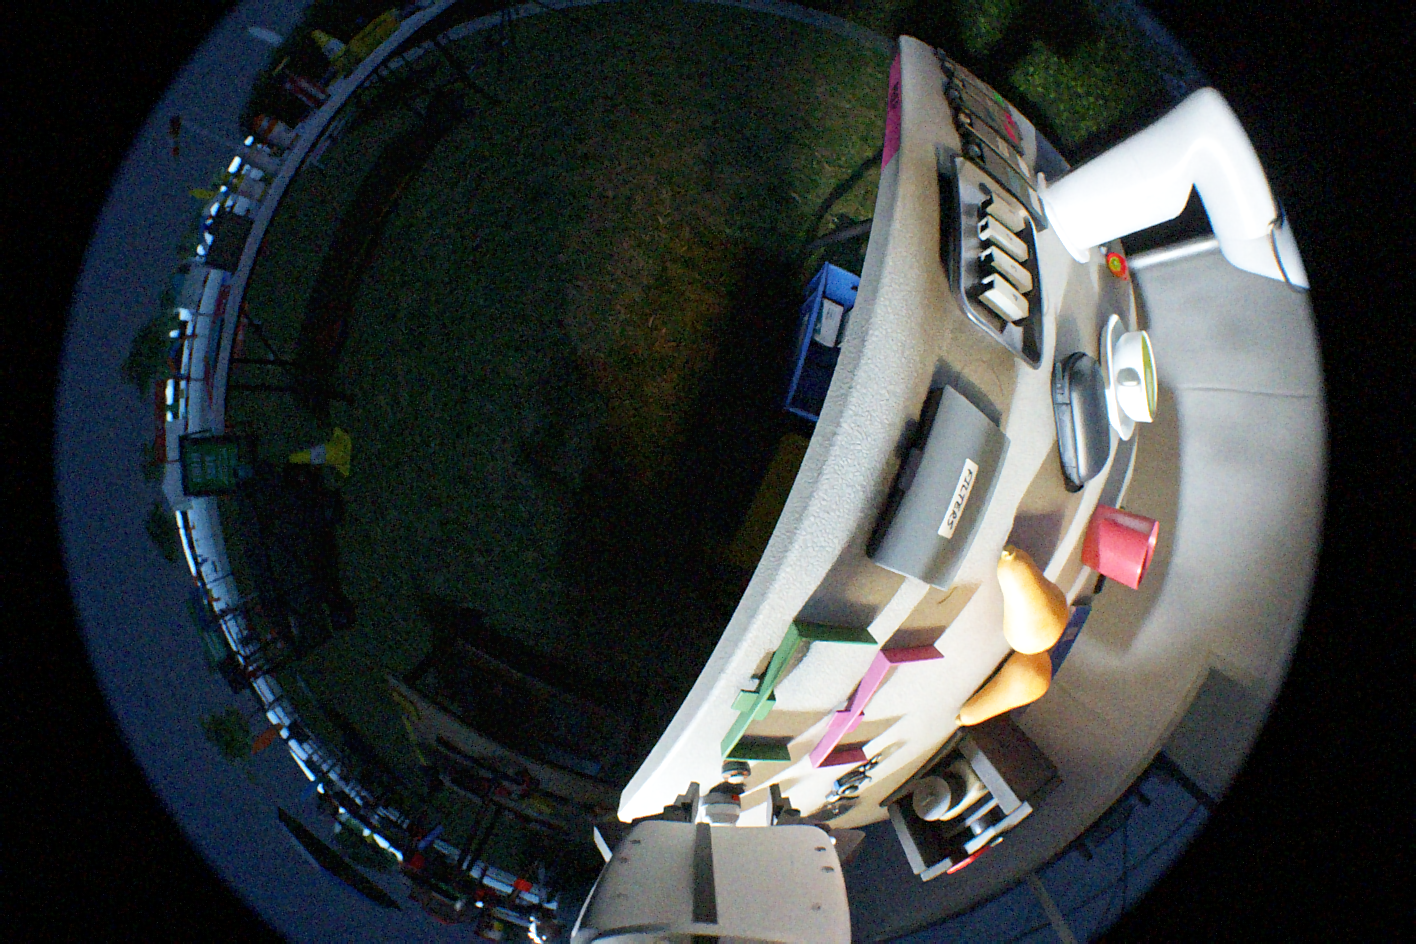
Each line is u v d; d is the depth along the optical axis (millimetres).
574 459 920
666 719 1005
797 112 773
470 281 867
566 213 834
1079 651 204
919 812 146
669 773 198
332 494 893
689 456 914
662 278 865
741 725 174
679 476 920
